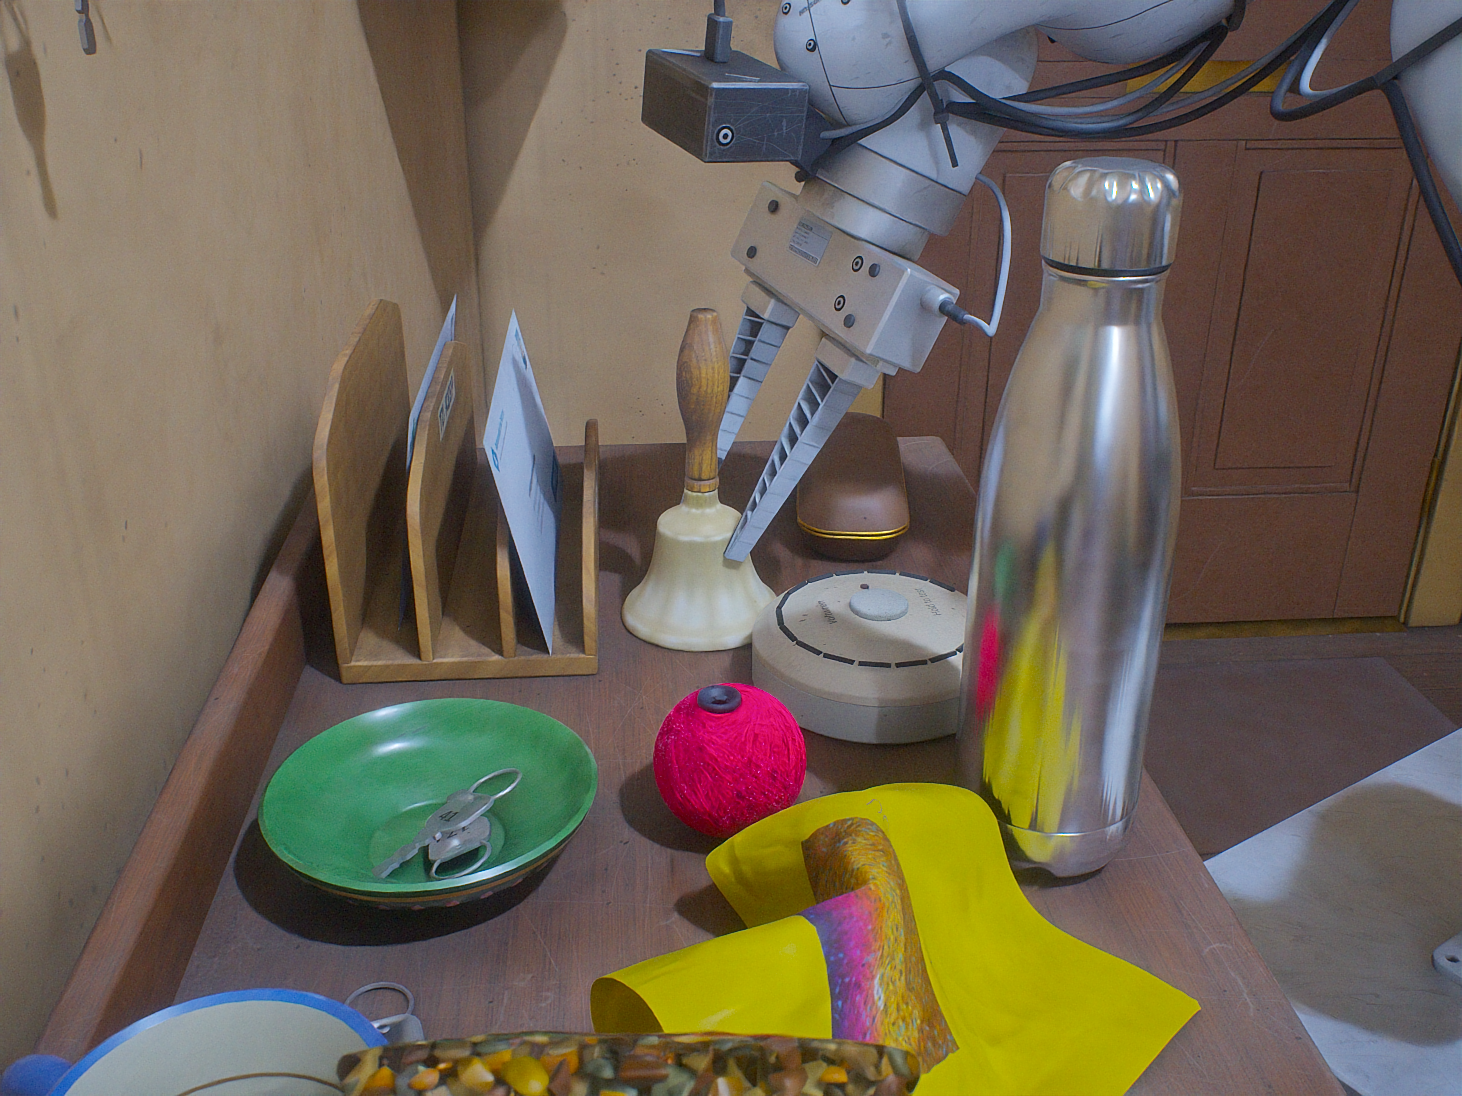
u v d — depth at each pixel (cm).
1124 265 43.3
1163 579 47.6
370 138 115.8
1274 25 195.0
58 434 49.9
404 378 83.9
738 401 70.5
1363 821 72.2
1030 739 49.4
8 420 45.9
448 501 72.7
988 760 50.9
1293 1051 45.0
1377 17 195.7
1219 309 212.4
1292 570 232.3
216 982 47.6
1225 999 47.1
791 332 207.7
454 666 65.6
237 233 74.3
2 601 45.0
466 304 184.8
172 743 61.2
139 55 59.7
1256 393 218.8
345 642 64.6
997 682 49.5
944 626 63.0
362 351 70.5
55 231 50.2
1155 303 44.6
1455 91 41.4
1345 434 223.7
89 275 53.3
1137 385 44.7
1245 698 214.1
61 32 51.3
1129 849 54.5
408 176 136.4
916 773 59.1
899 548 79.5
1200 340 213.9
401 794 55.6
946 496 86.5
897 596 64.4
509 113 191.4
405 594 69.2
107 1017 40.7
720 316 205.8
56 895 48.5
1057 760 49.4
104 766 53.3
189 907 48.4
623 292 203.1
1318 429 222.3
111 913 44.0
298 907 51.2
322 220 95.8
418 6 147.3
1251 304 212.5
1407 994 60.8
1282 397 219.4
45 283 49.2
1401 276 212.7
